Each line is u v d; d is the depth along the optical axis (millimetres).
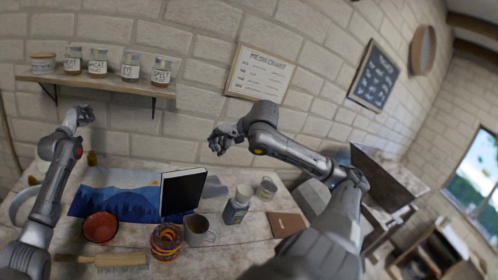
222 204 816
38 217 262
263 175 1120
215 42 697
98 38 556
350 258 165
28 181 472
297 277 138
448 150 1312
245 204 670
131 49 623
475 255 688
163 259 486
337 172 439
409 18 819
